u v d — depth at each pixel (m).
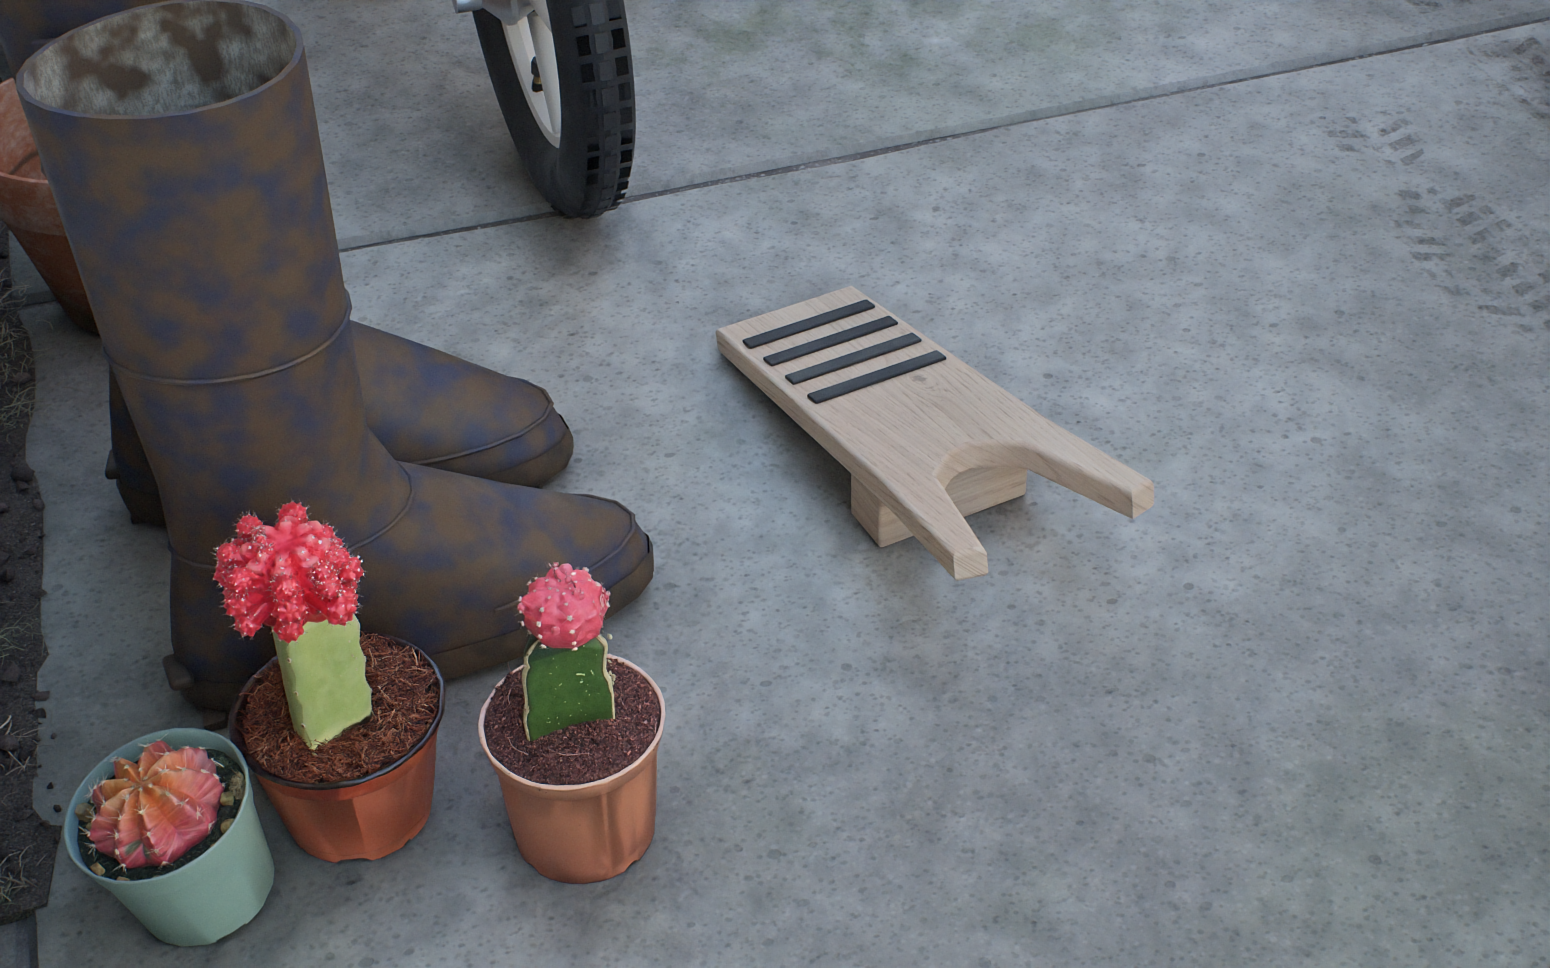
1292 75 1.594
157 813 0.957
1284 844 1.040
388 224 1.474
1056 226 1.452
